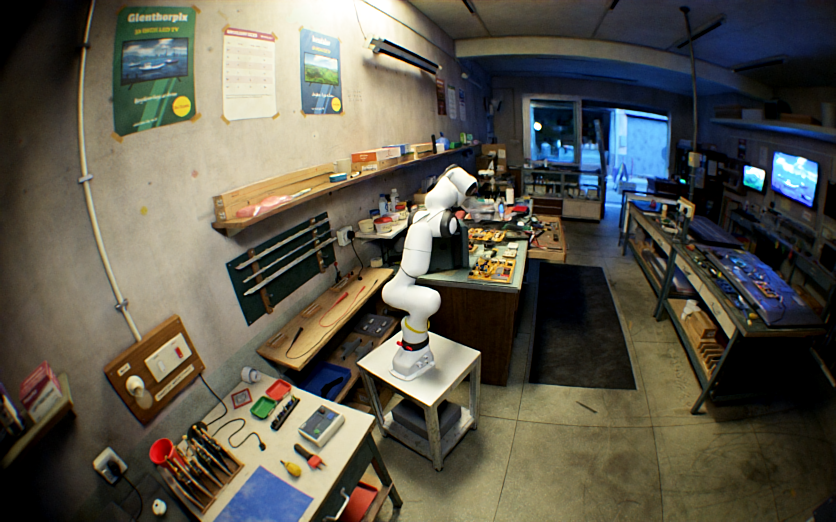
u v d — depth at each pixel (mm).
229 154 878
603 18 1948
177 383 665
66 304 323
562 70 4686
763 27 766
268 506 528
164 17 413
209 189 822
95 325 418
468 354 1377
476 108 4589
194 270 795
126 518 236
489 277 1690
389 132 2026
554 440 1481
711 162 3735
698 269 1617
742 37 1126
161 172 622
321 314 1330
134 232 557
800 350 872
